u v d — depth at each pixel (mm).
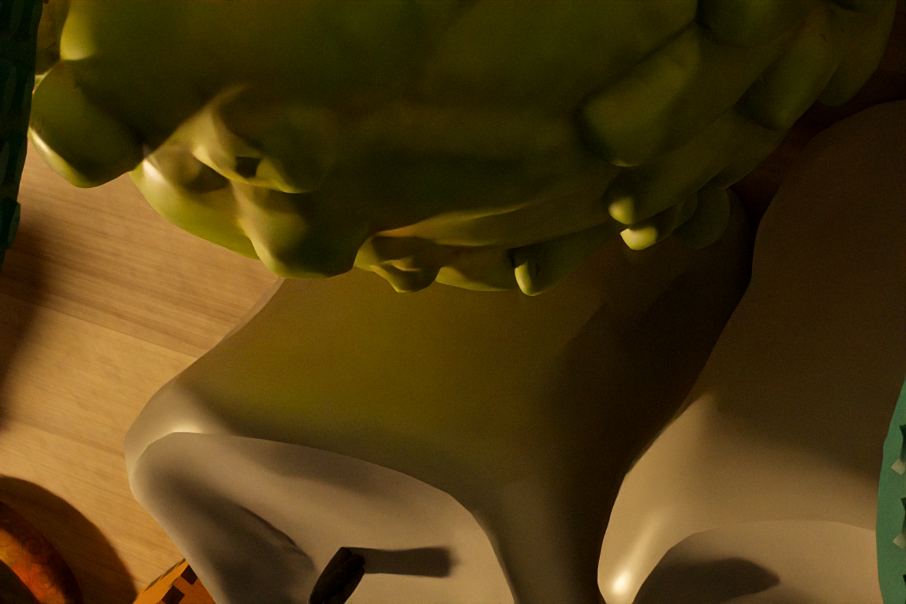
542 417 182
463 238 124
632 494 161
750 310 178
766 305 174
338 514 186
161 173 114
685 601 161
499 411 179
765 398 151
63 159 110
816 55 126
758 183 208
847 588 150
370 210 116
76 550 404
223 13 102
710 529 150
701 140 127
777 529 145
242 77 104
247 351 183
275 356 181
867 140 181
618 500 165
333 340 183
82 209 294
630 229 143
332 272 119
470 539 178
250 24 102
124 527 380
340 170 111
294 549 206
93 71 106
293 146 107
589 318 192
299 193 112
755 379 156
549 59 109
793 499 142
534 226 126
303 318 189
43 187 296
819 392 147
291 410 173
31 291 325
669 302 206
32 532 406
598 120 114
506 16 106
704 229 156
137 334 315
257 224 116
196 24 103
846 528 139
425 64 107
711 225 156
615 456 192
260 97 105
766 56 122
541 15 107
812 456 142
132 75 105
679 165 126
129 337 317
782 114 126
